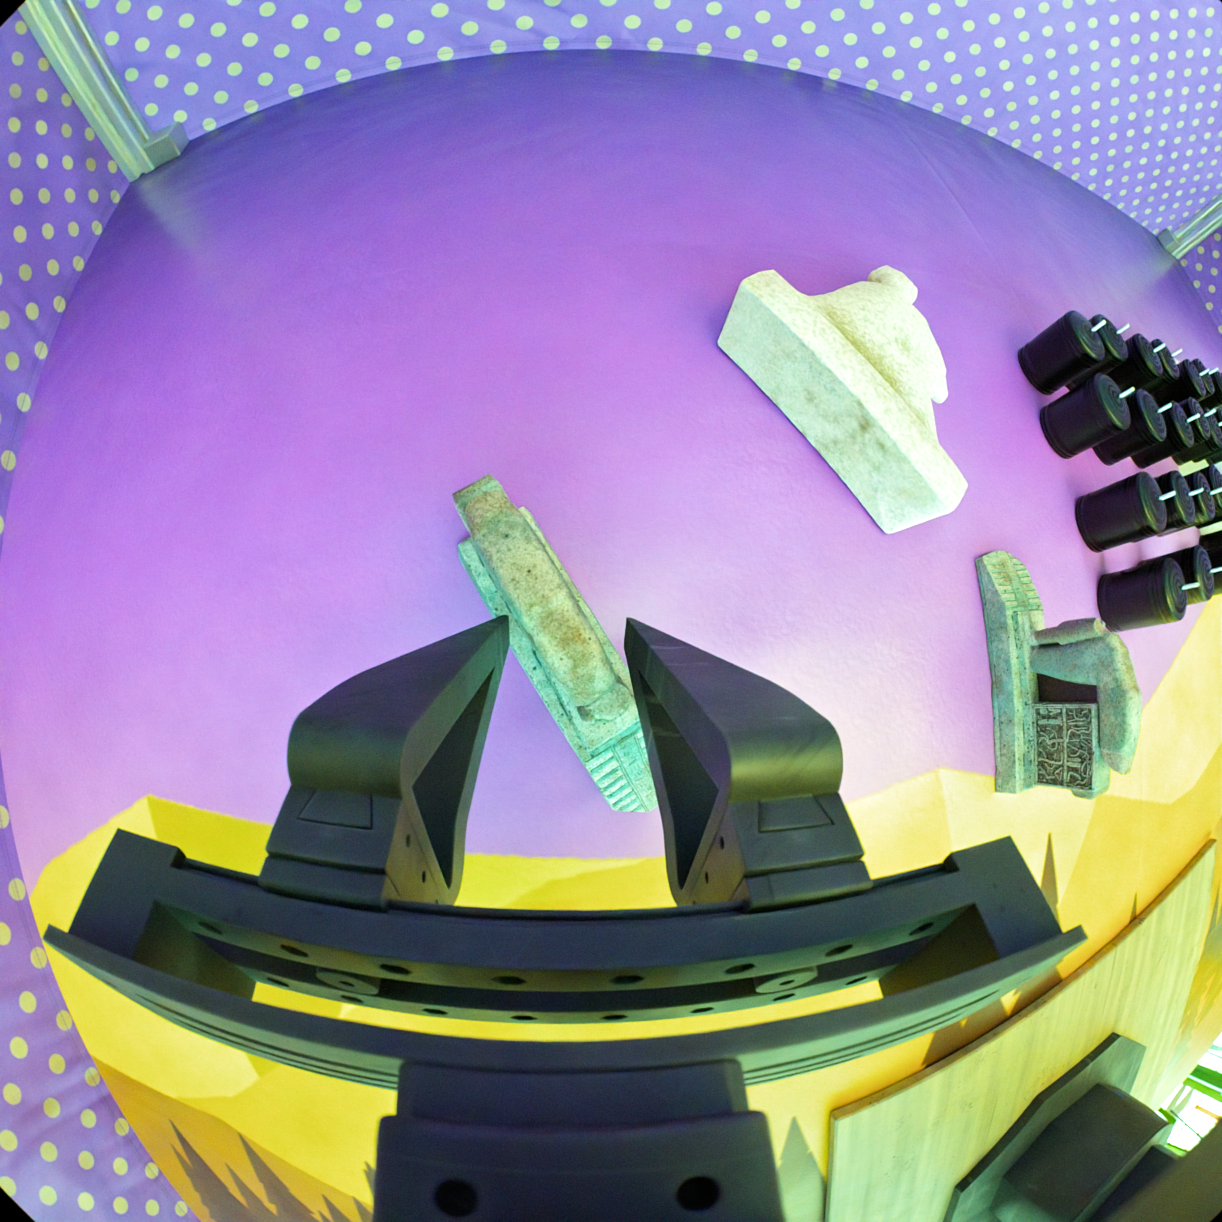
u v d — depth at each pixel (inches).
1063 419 8.25
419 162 8.49
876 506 7.67
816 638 7.56
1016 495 8.52
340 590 6.96
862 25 8.49
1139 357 7.97
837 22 8.57
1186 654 8.76
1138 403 7.41
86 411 6.81
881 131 10.62
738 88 10.18
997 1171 5.30
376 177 8.32
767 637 7.49
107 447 6.78
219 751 6.34
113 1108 3.95
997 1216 4.53
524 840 6.69
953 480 6.59
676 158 9.12
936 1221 5.21
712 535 7.64
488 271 8.06
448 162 8.54
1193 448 8.94
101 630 6.30
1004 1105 6.04
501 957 2.02
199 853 6.00
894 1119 5.92
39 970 4.32
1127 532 7.41
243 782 6.32
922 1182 5.55
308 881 2.13
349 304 7.71
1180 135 7.00
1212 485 7.60
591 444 7.68
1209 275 12.61
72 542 6.42
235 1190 4.23
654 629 5.20
